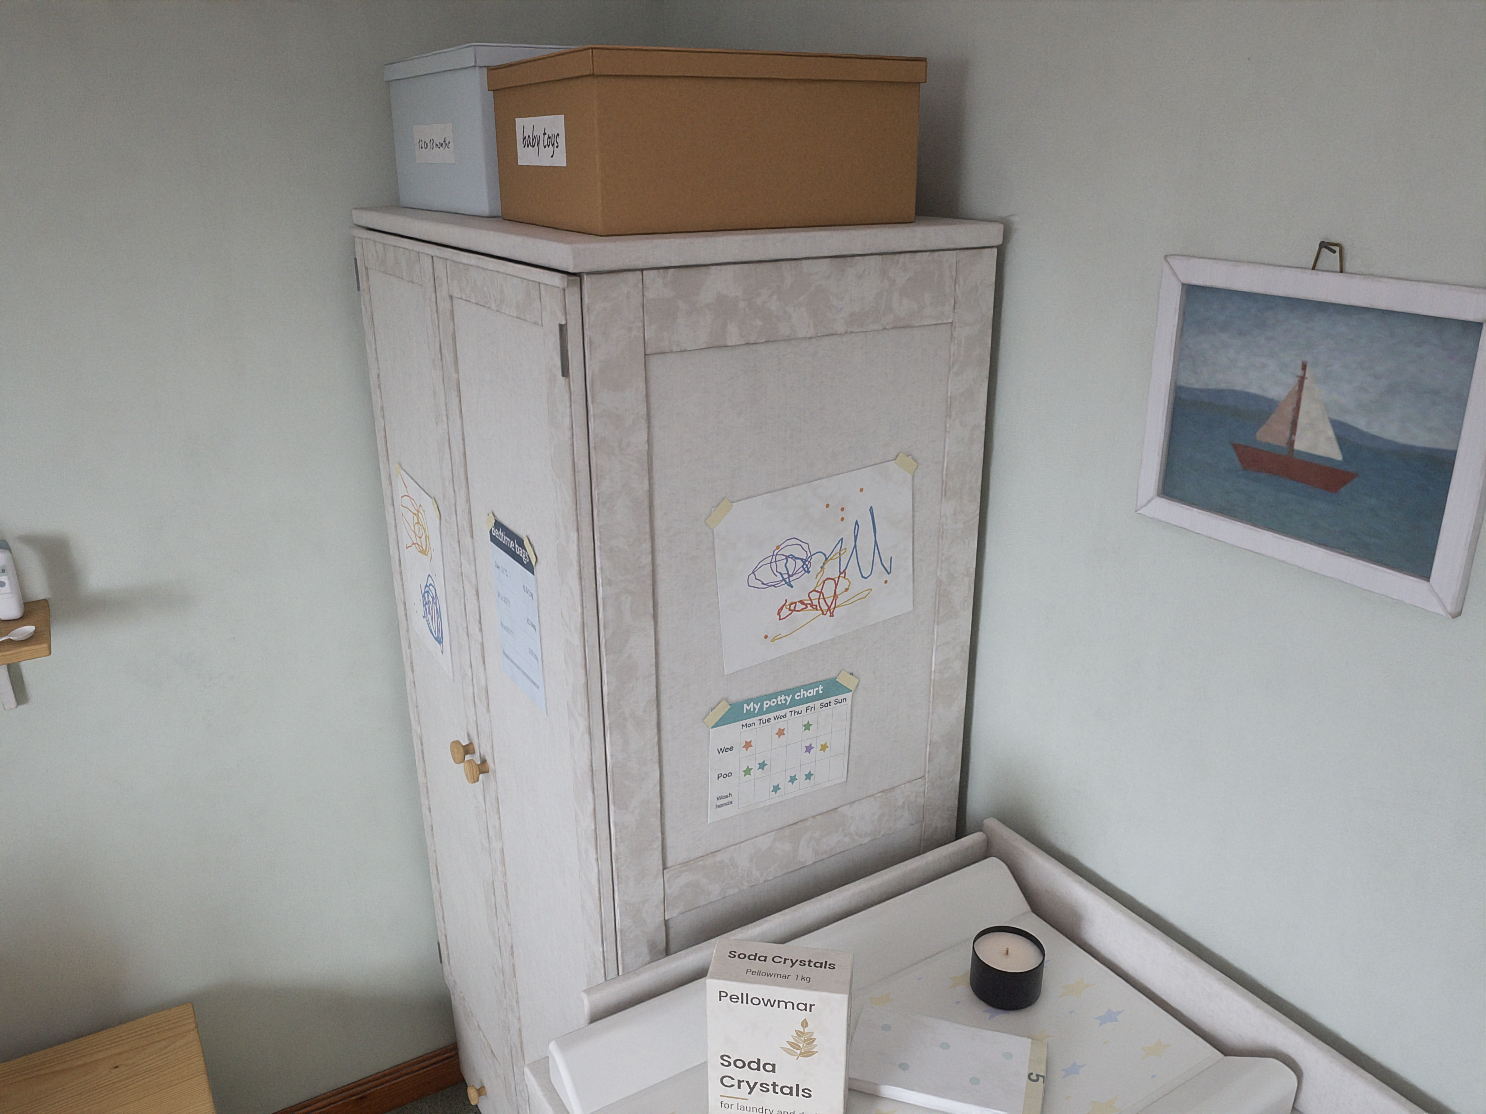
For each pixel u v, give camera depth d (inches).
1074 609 52.10
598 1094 43.86
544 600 49.02
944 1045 45.68
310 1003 81.99
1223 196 41.51
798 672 52.07
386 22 65.40
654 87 42.08
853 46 58.09
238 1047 79.94
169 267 63.28
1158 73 42.87
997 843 57.35
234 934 77.27
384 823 80.88
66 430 62.94
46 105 57.91
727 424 46.04
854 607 52.59
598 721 47.17
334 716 76.50
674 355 43.82
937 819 60.20
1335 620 40.79
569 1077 43.92
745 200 45.27
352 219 67.72
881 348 49.03
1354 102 36.63
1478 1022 38.60
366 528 73.84
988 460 55.25
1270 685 43.70
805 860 55.80
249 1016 79.69
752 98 44.07
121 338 63.06
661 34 74.34
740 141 44.39
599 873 49.63
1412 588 37.35
